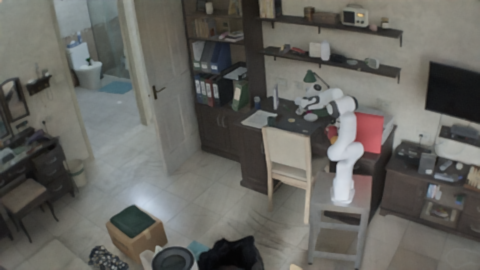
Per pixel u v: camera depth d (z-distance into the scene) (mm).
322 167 3384
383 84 3247
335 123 3349
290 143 3100
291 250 3197
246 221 3572
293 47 3510
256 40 3698
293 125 3444
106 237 3527
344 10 2977
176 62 4036
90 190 4209
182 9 3828
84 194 4152
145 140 5068
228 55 4079
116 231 3199
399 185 3154
